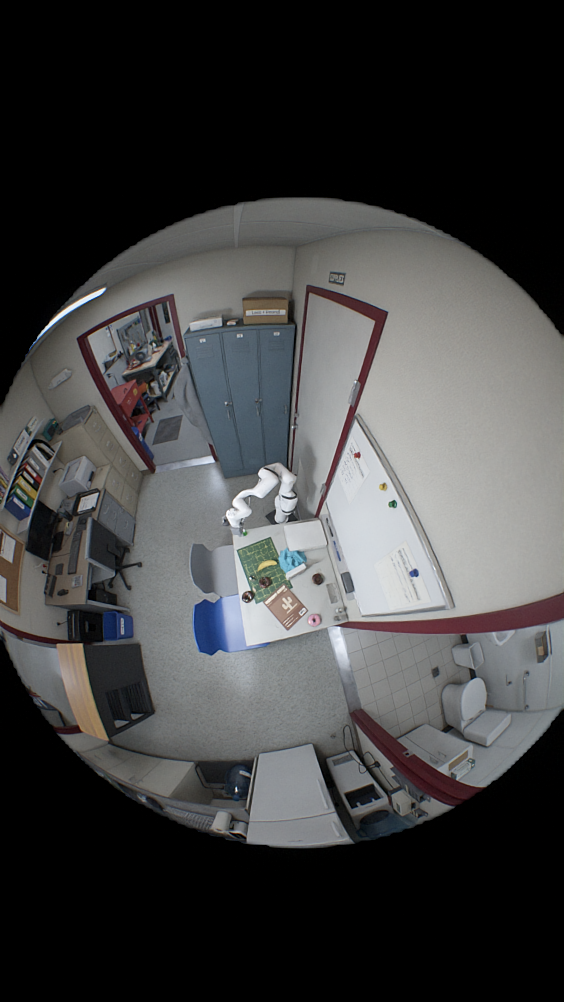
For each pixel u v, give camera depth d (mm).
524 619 255
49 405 1083
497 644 1213
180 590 2007
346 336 728
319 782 787
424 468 527
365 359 642
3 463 505
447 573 494
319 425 1315
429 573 546
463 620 427
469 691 1319
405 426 563
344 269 527
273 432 2235
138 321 2600
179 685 1564
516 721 754
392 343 498
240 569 1466
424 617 601
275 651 1843
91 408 1441
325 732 1494
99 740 791
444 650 1922
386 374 577
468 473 389
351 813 509
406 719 1554
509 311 131
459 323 266
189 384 1546
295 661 1815
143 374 3447
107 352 1999
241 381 1609
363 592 1029
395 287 371
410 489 603
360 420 788
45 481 1233
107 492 1795
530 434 222
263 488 1182
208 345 1241
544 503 222
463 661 1705
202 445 2994
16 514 756
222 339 1235
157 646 1705
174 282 840
